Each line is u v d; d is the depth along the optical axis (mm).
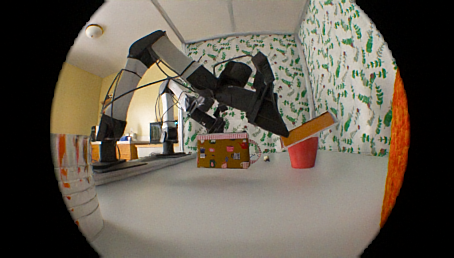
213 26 1753
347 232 94
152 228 135
